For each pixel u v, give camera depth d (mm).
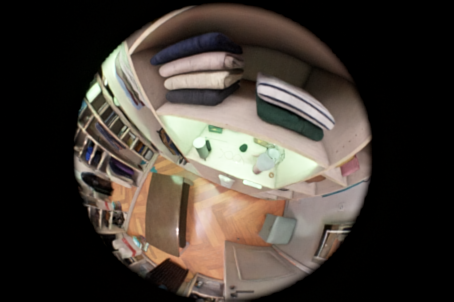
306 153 174
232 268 318
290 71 297
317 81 179
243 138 754
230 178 702
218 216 1151
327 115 105
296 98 127
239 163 635
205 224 1075
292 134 208
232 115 240
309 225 455
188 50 98
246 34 115
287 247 504
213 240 927
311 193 393
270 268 255
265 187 575
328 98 140
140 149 1246
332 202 314
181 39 121
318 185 384
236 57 175
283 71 325
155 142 939
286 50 155
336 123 122
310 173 242
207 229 1030
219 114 243
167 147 1109
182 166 1501
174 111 266
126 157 1106
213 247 854
